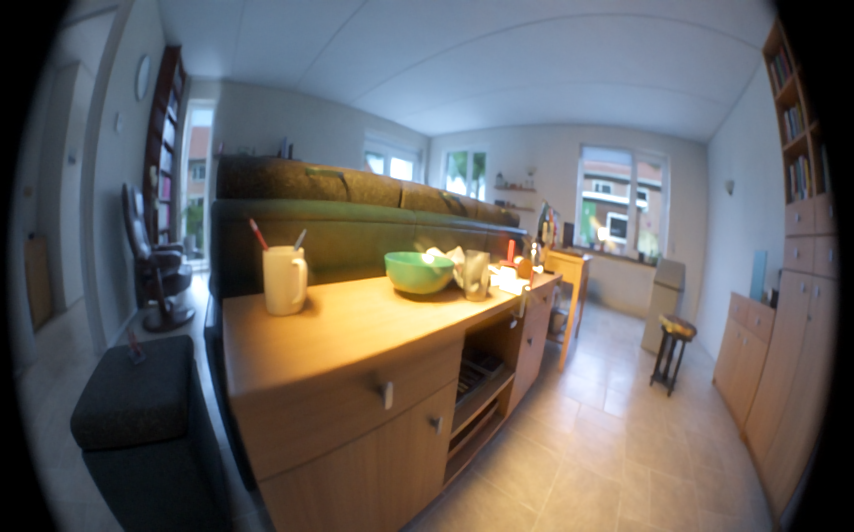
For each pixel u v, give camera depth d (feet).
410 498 1.841
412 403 1.613
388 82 11.229
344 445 1.228
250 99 9.586
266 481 0.873
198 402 1.682
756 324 1.570
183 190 8.209
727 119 3.112
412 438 1.688
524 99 10.900
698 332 6.614
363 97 12.984
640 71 5.108
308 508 1.071
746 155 2.271
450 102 13.041
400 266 1.732
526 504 2.270
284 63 8.404
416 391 1.622
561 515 2.027
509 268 2.431
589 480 2.390
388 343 1.201
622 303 10.734
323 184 2.197
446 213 3.663
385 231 2.620
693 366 4.571
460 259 2.458
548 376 5.021
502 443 3.267
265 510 1.786
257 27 5.538
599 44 5.148
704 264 6.708
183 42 4.153
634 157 9.621
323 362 0.961
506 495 2.428
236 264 1.586
